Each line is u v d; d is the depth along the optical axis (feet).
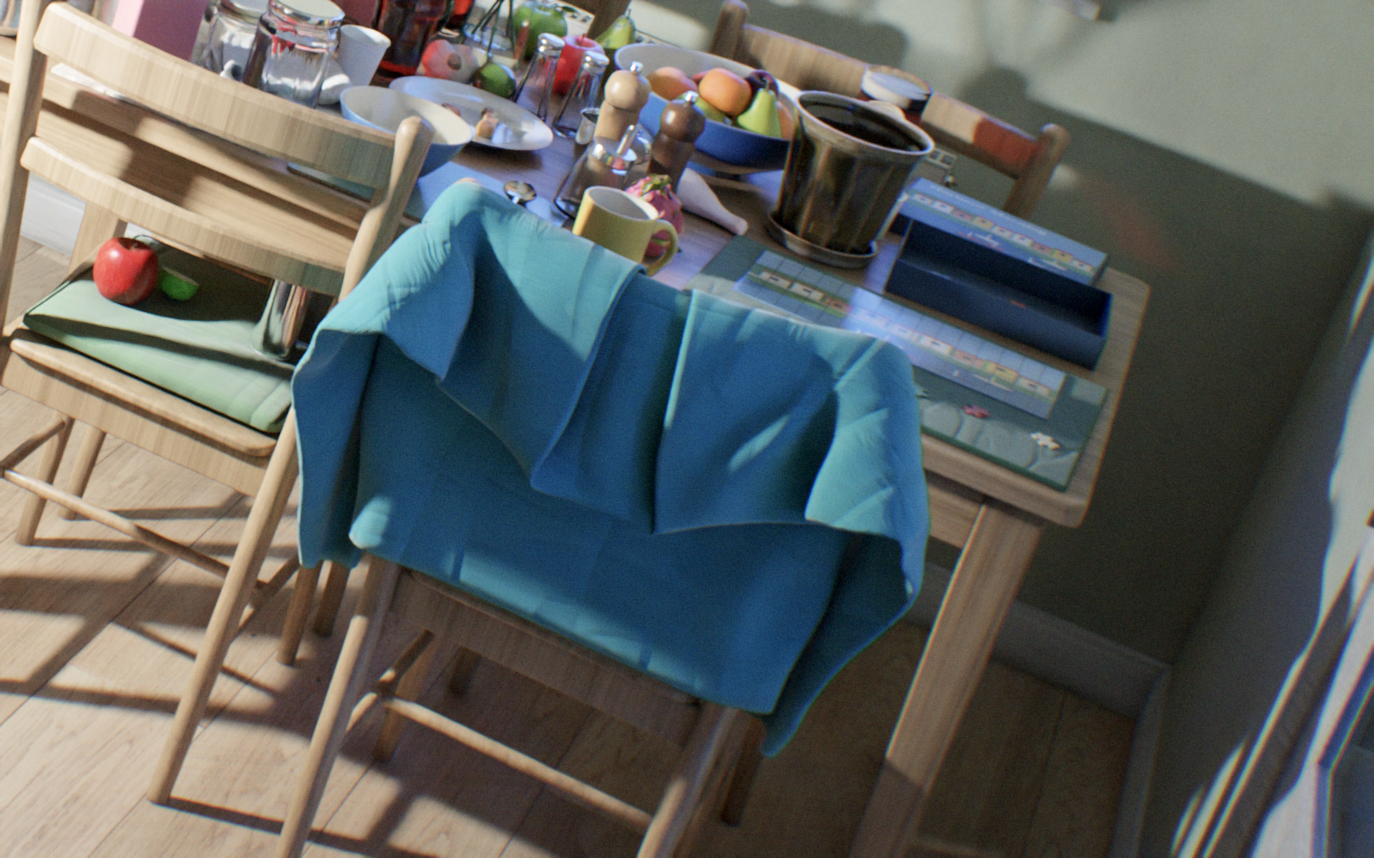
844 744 13.265
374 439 10.119
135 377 11.211
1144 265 13.891
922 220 12.046
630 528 9.910
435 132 11.116
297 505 13.927
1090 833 13.146
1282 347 13.744
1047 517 9.964
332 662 12.647
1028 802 13.251
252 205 10.917
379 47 11.740
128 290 11.526
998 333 11.287
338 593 12.771
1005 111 13.969
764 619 9.770
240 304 11.901
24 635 12.135
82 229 13.905
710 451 9.539
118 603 12.595
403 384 10.036
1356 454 10.718
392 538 10.166
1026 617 14.429
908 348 10.770
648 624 9.914
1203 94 13.624
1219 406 13.908
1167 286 13.874
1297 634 10.298
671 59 12.534
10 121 10.863
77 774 11.303
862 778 13.021
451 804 11.861
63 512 13.138
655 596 9.892
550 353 9.626
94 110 10.928
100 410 11.174
